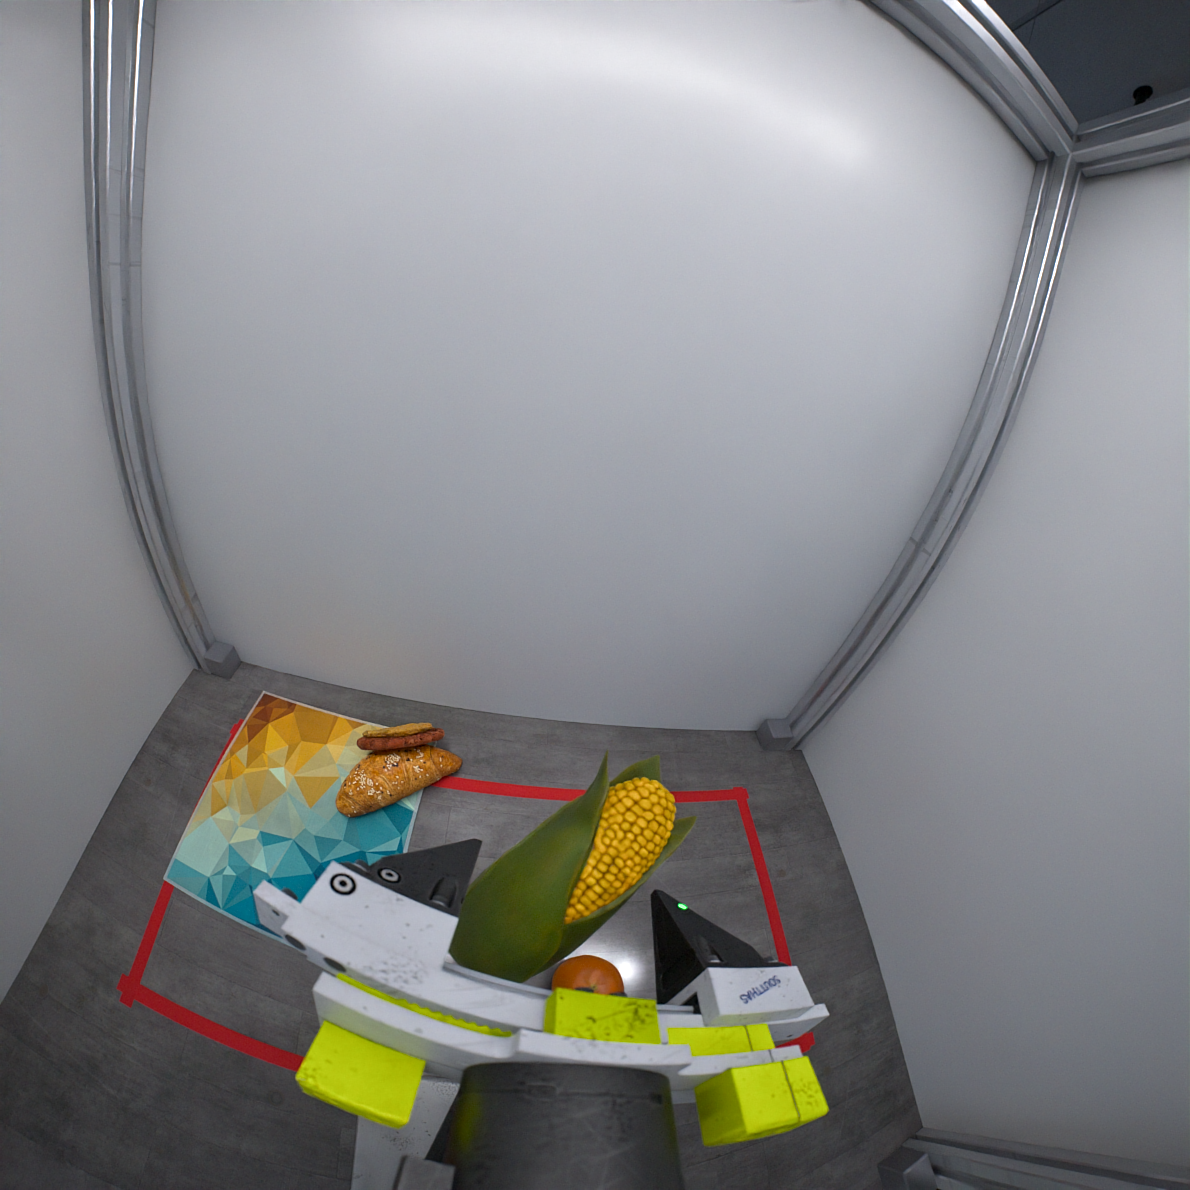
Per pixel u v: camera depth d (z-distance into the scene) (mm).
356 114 116
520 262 215
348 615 388
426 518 330
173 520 293
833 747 476
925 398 270
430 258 205
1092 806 118
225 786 288
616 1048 51
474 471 308
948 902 218
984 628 280
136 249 114
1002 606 261
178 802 244
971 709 278
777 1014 73
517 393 274
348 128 123
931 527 340
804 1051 180
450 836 348
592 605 397
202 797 264
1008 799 204
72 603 170
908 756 346
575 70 118
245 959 163
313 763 359
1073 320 136
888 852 325
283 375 237
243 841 253
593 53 108
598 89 129
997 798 216
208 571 339
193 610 352
